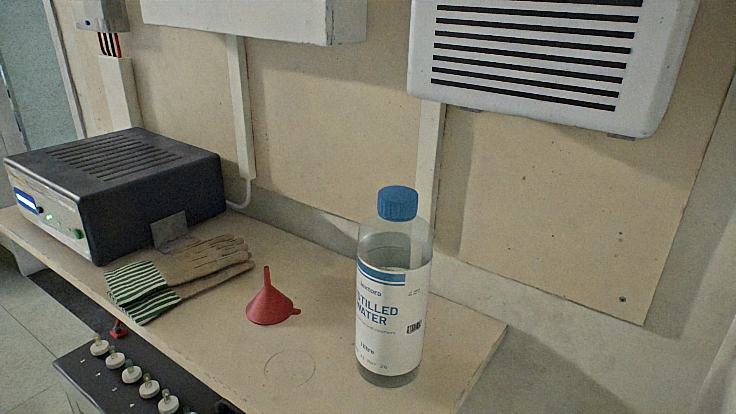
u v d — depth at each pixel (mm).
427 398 557
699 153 472
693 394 575
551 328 660
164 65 959
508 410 759
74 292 2151
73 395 1163
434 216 687
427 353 625
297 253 844
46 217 821
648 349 589
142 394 1066
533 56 419
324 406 542
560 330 653
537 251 614
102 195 736
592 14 381
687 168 482
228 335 645
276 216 940
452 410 544
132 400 1068
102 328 1939
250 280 764
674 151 484
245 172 894
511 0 414
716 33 431
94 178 780
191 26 731
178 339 635
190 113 964
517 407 746
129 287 690
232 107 878
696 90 455
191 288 721
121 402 1062
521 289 666
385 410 540
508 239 633
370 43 653
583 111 411
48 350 1819
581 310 624
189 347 622
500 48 435
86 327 1941
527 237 615
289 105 788
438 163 647
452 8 447
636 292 557
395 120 673
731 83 450
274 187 887
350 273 791
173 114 1002
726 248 500
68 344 1849
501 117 580
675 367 576
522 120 566
